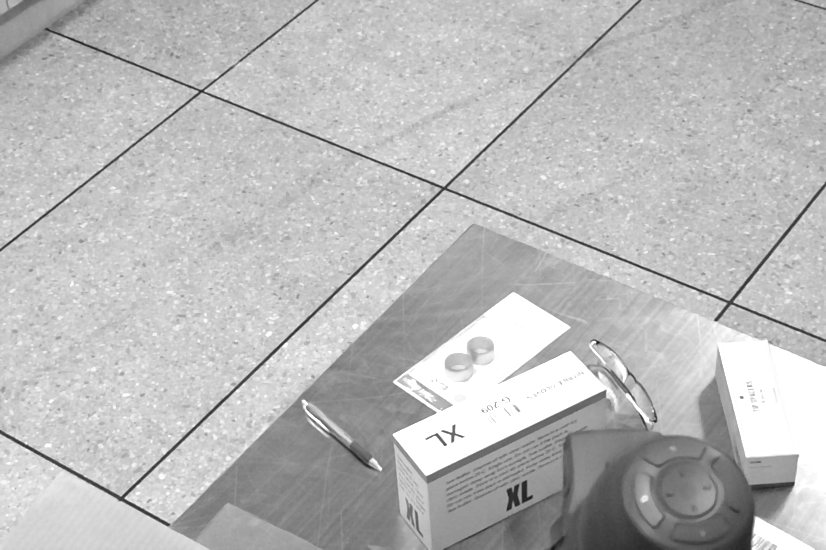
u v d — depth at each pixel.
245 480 1.889
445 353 2.016
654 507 0.942
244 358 3.319
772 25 4.046
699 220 3.549
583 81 3.921
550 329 2.036
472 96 3.900
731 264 3.446
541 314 2.056
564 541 1.067
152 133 3.859
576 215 3.580
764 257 3.457
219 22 4.171
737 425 1.849
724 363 1.913
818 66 3.918
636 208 3.586
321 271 3.492
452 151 3.757
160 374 3.299
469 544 1.808
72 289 3.489
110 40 4.137
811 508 1.821
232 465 1.906
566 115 3.831
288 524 1.840
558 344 2.019
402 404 1.961
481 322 2.051
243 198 3.675
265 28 4.142
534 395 1.792
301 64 4.025
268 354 3.324
